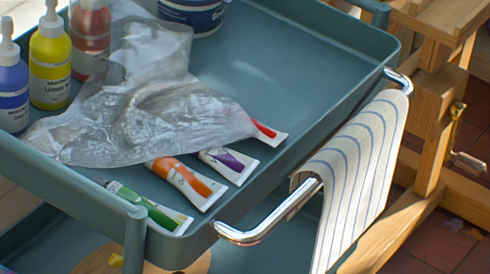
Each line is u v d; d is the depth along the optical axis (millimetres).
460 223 2760
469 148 2951
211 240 1482
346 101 1649
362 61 1788
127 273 1456
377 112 1629
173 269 1453
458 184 2740
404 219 2642
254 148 1627
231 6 1854
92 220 1485
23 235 1886
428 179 2662
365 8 1765
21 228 1873
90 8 1629
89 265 1874
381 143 1640
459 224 2757
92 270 1867
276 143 1612
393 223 2629
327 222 1593
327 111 1616
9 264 1865
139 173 1571
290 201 1497
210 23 1779
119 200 1419
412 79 2278
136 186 1553
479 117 3040
